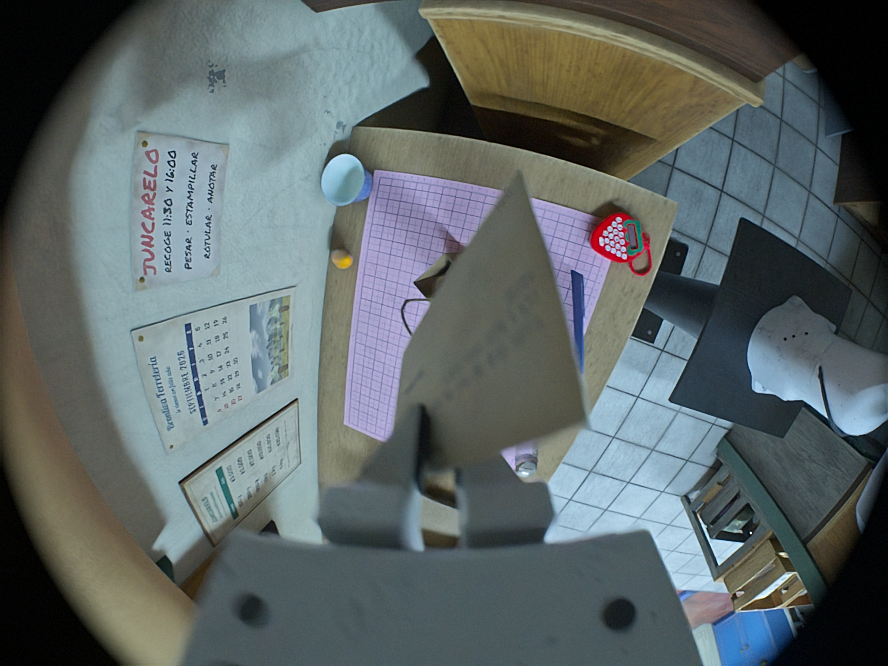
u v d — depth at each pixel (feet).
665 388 4.187
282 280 1.533
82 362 0.573
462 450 0.246
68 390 0.525
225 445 1.407
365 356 2.019
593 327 1.524
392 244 1.704
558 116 1.520
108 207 0.538
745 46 0.378
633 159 1.710
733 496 3.425
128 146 0.515
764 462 2.901
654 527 5.050
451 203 1.531
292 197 1.363
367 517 0.181
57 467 0.266
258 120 0.952
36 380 0.255
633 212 1.273
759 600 2.078
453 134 2.621
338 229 1.783
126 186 0.571
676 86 0.759
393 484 0.221
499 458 0.245
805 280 0.909
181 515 1.108
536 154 1.326
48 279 0.404
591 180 1.288
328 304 1.986
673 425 4.312
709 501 3.943
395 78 1.667
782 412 1.137
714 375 1.252
